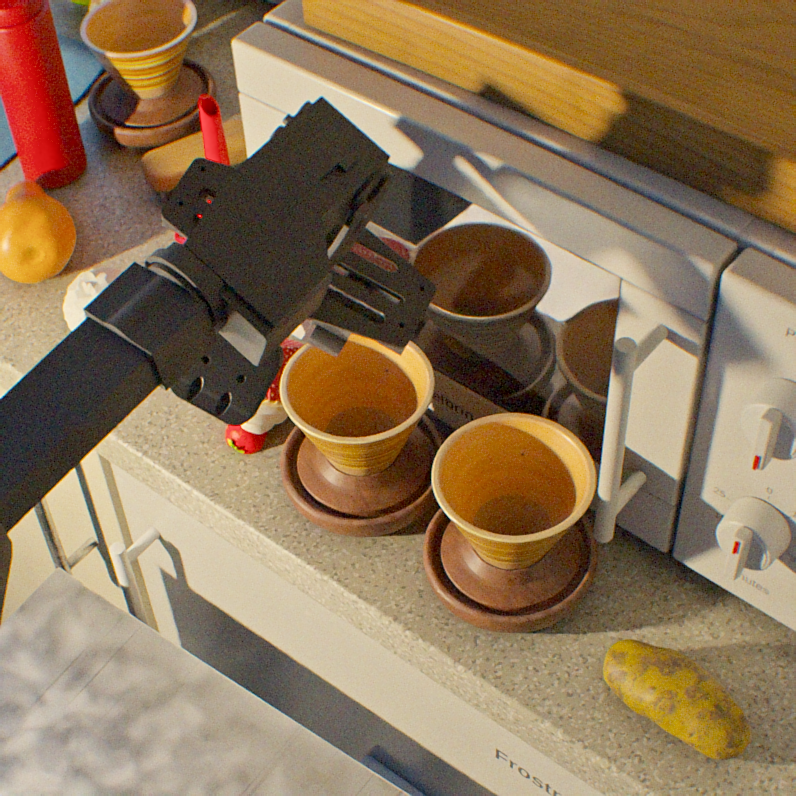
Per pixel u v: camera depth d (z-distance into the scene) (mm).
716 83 817
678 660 878
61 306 1129
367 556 975
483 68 815
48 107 1146
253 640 1179
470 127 821
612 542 969
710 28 849
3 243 1101
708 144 749
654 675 871
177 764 1047
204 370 747
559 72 781
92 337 651
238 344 680
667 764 874
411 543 979
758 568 847
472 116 827
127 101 1222
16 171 1230
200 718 1068
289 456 998
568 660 920
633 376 847
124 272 664
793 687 898
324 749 1047
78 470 1203
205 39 1323
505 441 917
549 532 857
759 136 734
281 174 672
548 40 848
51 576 1149
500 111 825
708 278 753
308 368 956
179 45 1169
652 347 794
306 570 977
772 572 879
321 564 974
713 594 941
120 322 646
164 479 1035
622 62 832
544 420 905
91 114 1230
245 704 1072
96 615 1125
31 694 1088
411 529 985
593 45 843
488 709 932
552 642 928
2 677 1098
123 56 1155
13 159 1240
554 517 917
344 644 1063
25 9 1076
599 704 900
